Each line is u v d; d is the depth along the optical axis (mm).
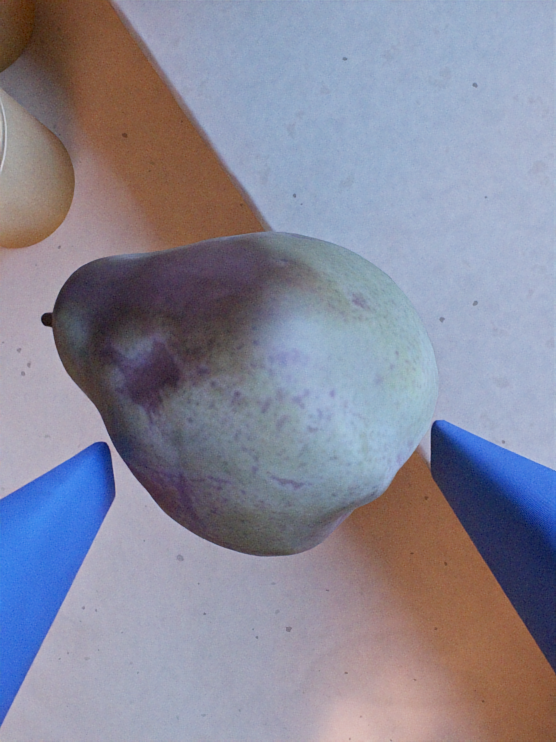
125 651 402
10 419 405
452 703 373
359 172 248
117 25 382
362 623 378
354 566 377
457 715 373
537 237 240
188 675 396
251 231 377
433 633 372
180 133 380
